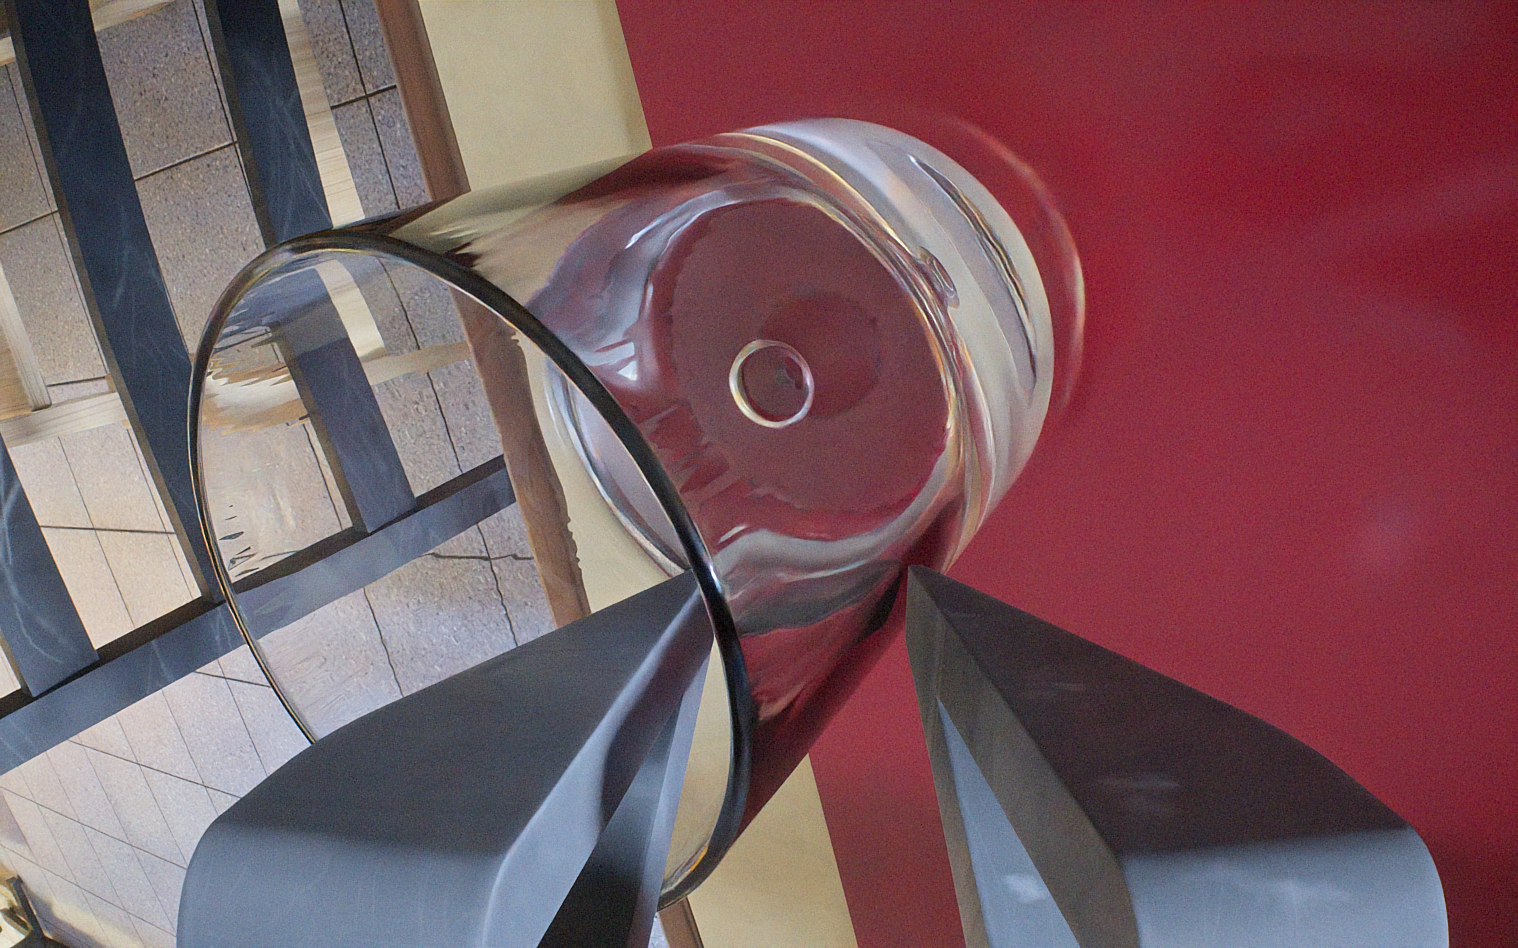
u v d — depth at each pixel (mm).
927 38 185
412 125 252
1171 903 69
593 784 94
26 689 486
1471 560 170
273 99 555
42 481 2177
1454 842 188
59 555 2261
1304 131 161
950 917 257
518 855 76
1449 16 145
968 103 186
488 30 231
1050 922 109
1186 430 188
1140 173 176
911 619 142
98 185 499
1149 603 203
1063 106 178
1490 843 184
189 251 1620
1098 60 173
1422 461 169
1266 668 196
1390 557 177
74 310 1863
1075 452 200
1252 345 177
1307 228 166
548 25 223
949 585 133
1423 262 159
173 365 534
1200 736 89
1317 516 181
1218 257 175
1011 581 217
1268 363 177
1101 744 89
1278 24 157
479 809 80
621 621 122
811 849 273
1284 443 180
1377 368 168
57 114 480
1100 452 198
